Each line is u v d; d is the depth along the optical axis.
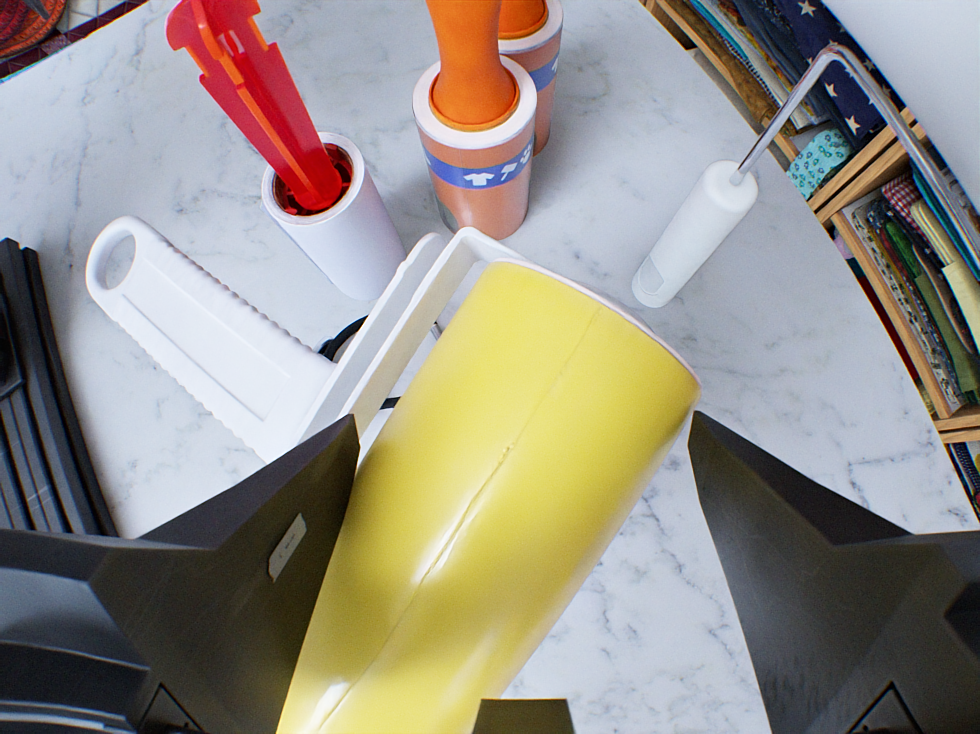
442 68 0.191
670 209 0.317
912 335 0.735
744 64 0.774
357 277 0.272
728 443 0.105
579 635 0.276
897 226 0.685
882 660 0.056
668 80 0.334
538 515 0.106
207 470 0.294
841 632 0.065
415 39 0.343
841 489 0.287
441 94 0.206
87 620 0.051
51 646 0.056
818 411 0.295
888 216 0.723
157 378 0.304
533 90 0.219
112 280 0.316
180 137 0.334
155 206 0.324
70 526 0.263
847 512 0.077
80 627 0.053
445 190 0.261
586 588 0.281
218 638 0.072
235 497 0.088
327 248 0.232
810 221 0.315
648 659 0.273
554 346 0.107
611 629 0.277
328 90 0.336
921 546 0.051
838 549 0.068
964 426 0.678
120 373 0.305
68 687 0.052
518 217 0.299
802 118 0.734
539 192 0.320
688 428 0.295
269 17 0.352
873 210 0.725
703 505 0.115
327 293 0.311
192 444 0.297
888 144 0.607
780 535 0.084
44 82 0.351
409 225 0.317
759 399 0.297
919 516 0.282
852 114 0.611
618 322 0.106
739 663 0.271
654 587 0.280
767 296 0.307
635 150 0.324
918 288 0.690
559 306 0.108
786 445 0.292
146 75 0.347
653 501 0.288
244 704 0.077
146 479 0.293
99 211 0.326
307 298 0.310
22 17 0.607
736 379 0.299
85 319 0.312
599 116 0.329
